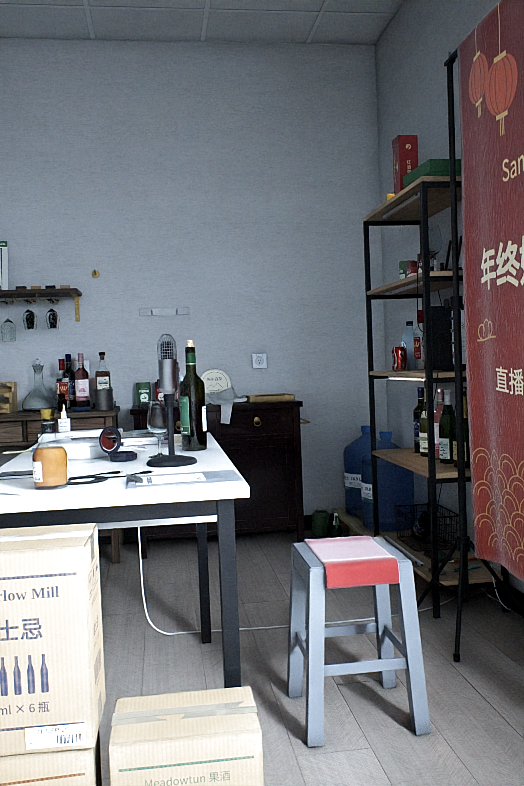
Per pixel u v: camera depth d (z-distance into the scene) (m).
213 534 3.917
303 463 4.357
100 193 4.147
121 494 1.485
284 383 4.325
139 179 4.173
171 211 4.203
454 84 3.235
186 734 1.314
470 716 2.059
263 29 4.071
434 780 1.758
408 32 3.770
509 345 2.200
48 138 4.099
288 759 1.875
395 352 3.284
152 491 1.495
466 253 2.461
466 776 1.769
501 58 2.175
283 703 2.180
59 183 4.115
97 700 1.343
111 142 4.146
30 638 1.262
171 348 1.865
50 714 1.271
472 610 2.900
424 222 2.769
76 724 1.275
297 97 4.278
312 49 4.280
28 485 1.635
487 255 2.314
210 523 3.912
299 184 4.297
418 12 3.621
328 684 2.295
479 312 2.408
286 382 4.327
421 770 1.802
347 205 4.340
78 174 4.128
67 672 1.271
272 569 3.576
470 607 2.935
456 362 2.613
